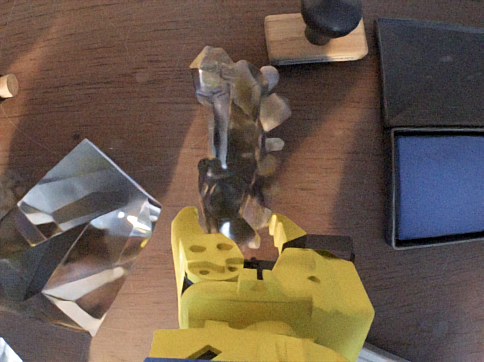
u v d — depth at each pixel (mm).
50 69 232
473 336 237
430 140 217
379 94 230
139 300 238
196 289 116
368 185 233
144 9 230
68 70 232
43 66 232
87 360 242
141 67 231
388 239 226
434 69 225
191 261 127
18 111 234
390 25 224
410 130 215
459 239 219
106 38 231
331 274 138
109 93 232
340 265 147
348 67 229
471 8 225
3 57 232
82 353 241
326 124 231
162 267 237
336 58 217
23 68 232
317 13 162
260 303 117
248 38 230
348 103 230
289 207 234
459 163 217
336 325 122
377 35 220
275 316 119
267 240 235
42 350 242
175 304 238
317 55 211
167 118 233
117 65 232
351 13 161
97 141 234
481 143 216
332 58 216
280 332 115
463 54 224
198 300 116
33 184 236
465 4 225
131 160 234
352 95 230
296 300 117
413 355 238
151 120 233
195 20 229
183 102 232
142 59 231
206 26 230
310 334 123
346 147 232
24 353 243
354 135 231
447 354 237
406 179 218
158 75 232
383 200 233
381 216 233
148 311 239
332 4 159
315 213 234
